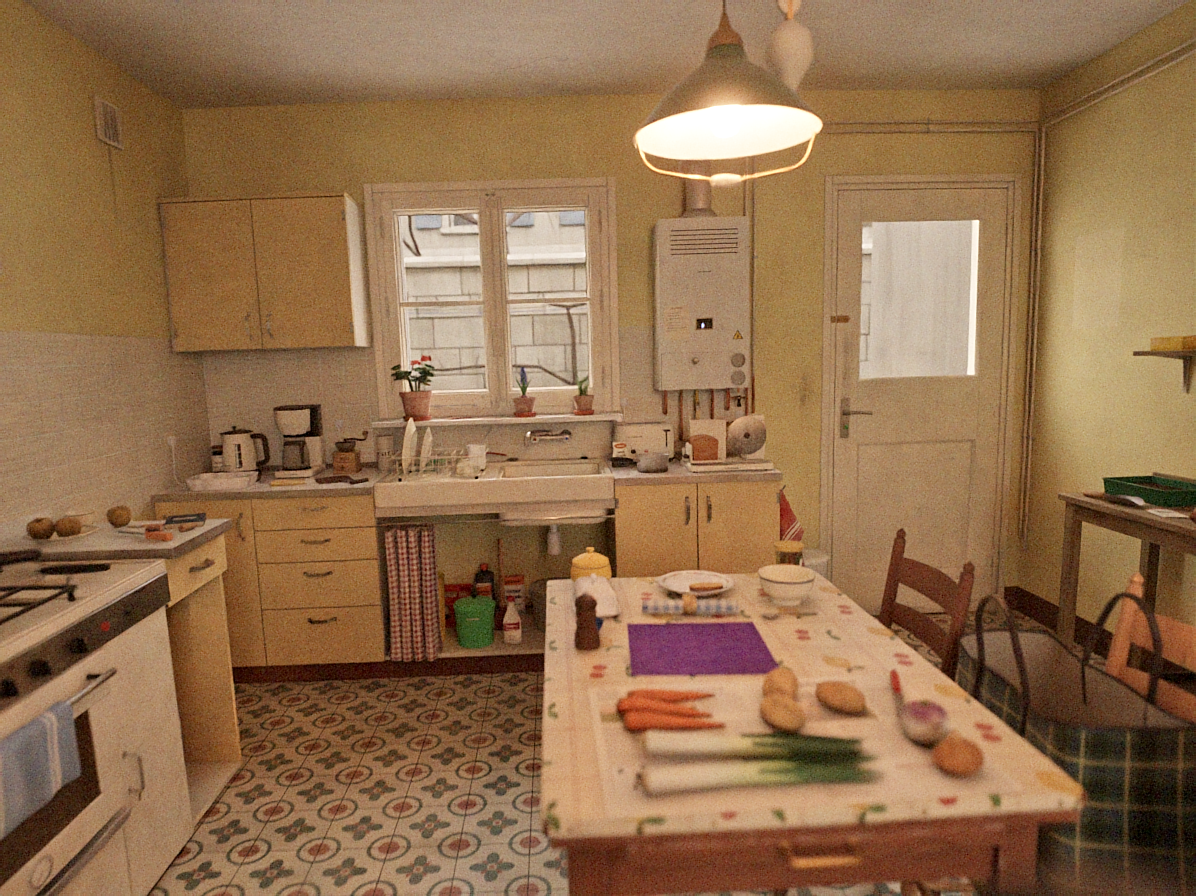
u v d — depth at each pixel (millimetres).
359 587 3179
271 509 3122
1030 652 1560
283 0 2445
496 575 3785
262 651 3207
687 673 1453
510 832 2196
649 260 3588
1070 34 2940
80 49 2696
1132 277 3008
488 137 3492
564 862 2056
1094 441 3263
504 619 3321
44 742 1434
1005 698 1349
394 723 2885
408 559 3145
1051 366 3537
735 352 3421
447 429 3676
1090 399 3278
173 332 3267
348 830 2224
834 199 3572
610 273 3576
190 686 2501
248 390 3625
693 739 1138
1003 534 3816
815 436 3728
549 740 1217
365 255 3543
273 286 3259
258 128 3459
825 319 3641
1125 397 3070
